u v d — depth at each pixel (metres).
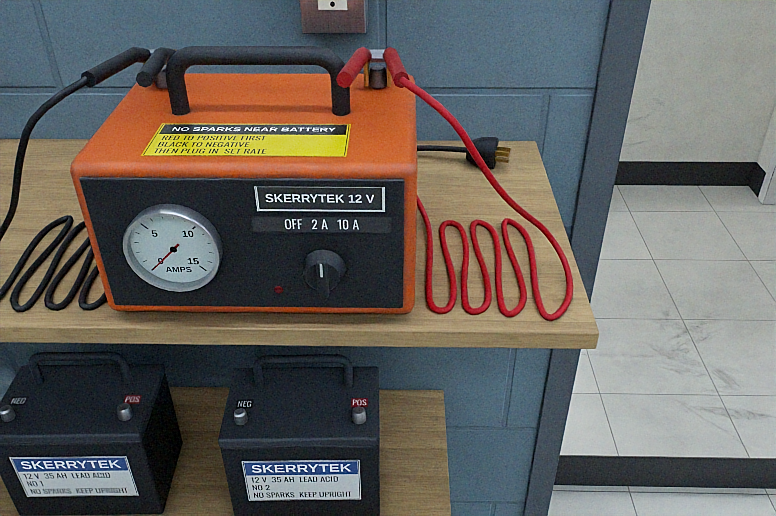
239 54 0.593
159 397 0.990
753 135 2.638
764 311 2.140
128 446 0.919
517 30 0.853
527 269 0.700
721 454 1.708
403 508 1.008
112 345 1.160
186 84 0.684
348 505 0.975
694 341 2.034
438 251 0.727
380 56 0.649
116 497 0.978
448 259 0.705
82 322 0.640
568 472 1.614
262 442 0.900
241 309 0.630
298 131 0.596
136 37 0.870
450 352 1.149
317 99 0.651
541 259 0.714
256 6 0.845
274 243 0.585
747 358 1.976
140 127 0.606
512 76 0.885
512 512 1.381
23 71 0.898
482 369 1.169
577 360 1.141
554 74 0.883
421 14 0.845
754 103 2.567
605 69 0.869
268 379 0.984
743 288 2.232
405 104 0.640
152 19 0.857
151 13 0.853
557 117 0.915
